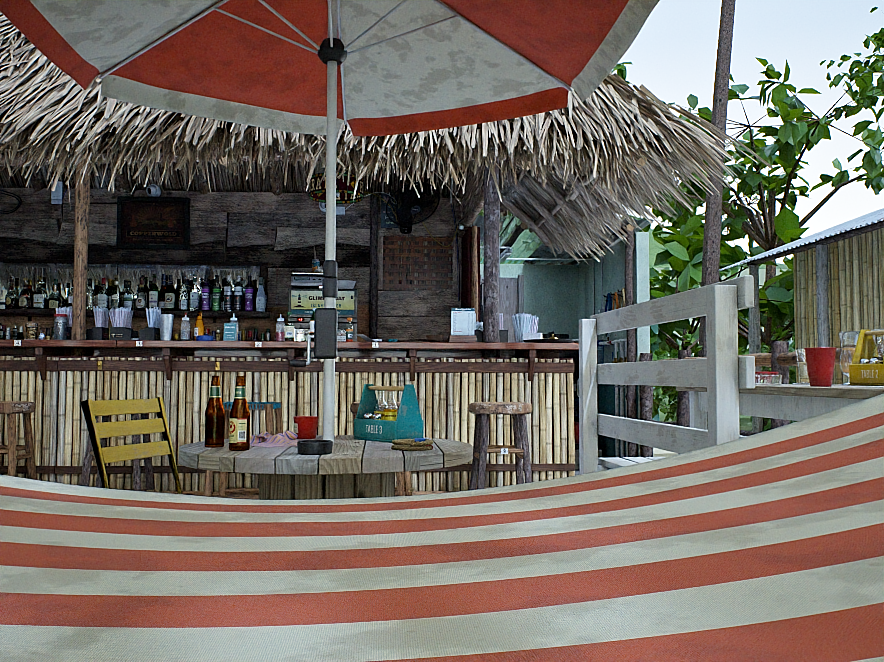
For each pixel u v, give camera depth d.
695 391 3.520
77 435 5.181
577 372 9.502
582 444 3.414
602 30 2.907
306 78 3.651
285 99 3.751
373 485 2.698
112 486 5.173
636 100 4.855
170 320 5.442
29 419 4.883
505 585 0.544
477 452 4.992
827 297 7.589
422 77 3.595
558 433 5.383
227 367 5.248
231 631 0.469
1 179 7.550
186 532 0.764
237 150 4.433
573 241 7.079
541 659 0.406
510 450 4.770
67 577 0.584
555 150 4.472
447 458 2.581
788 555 0.539
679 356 6.877
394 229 7.652
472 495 0.977
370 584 0.567
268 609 0.512
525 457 4.771
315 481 2.628
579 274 10.266
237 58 3.448
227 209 7.561
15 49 4.888
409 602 0.519
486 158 4.480
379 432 3.003
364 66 3.607
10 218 7.420
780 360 5.151
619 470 1.031
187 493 5.098
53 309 7.161
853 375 3.039
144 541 0.715
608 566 0.571
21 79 4.524
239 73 3.527
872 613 0.422
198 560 0.647
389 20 3.317
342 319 6.865
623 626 0.447
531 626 0.458
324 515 0.867
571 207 6.357
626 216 6.481
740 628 0.427
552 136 4.475
